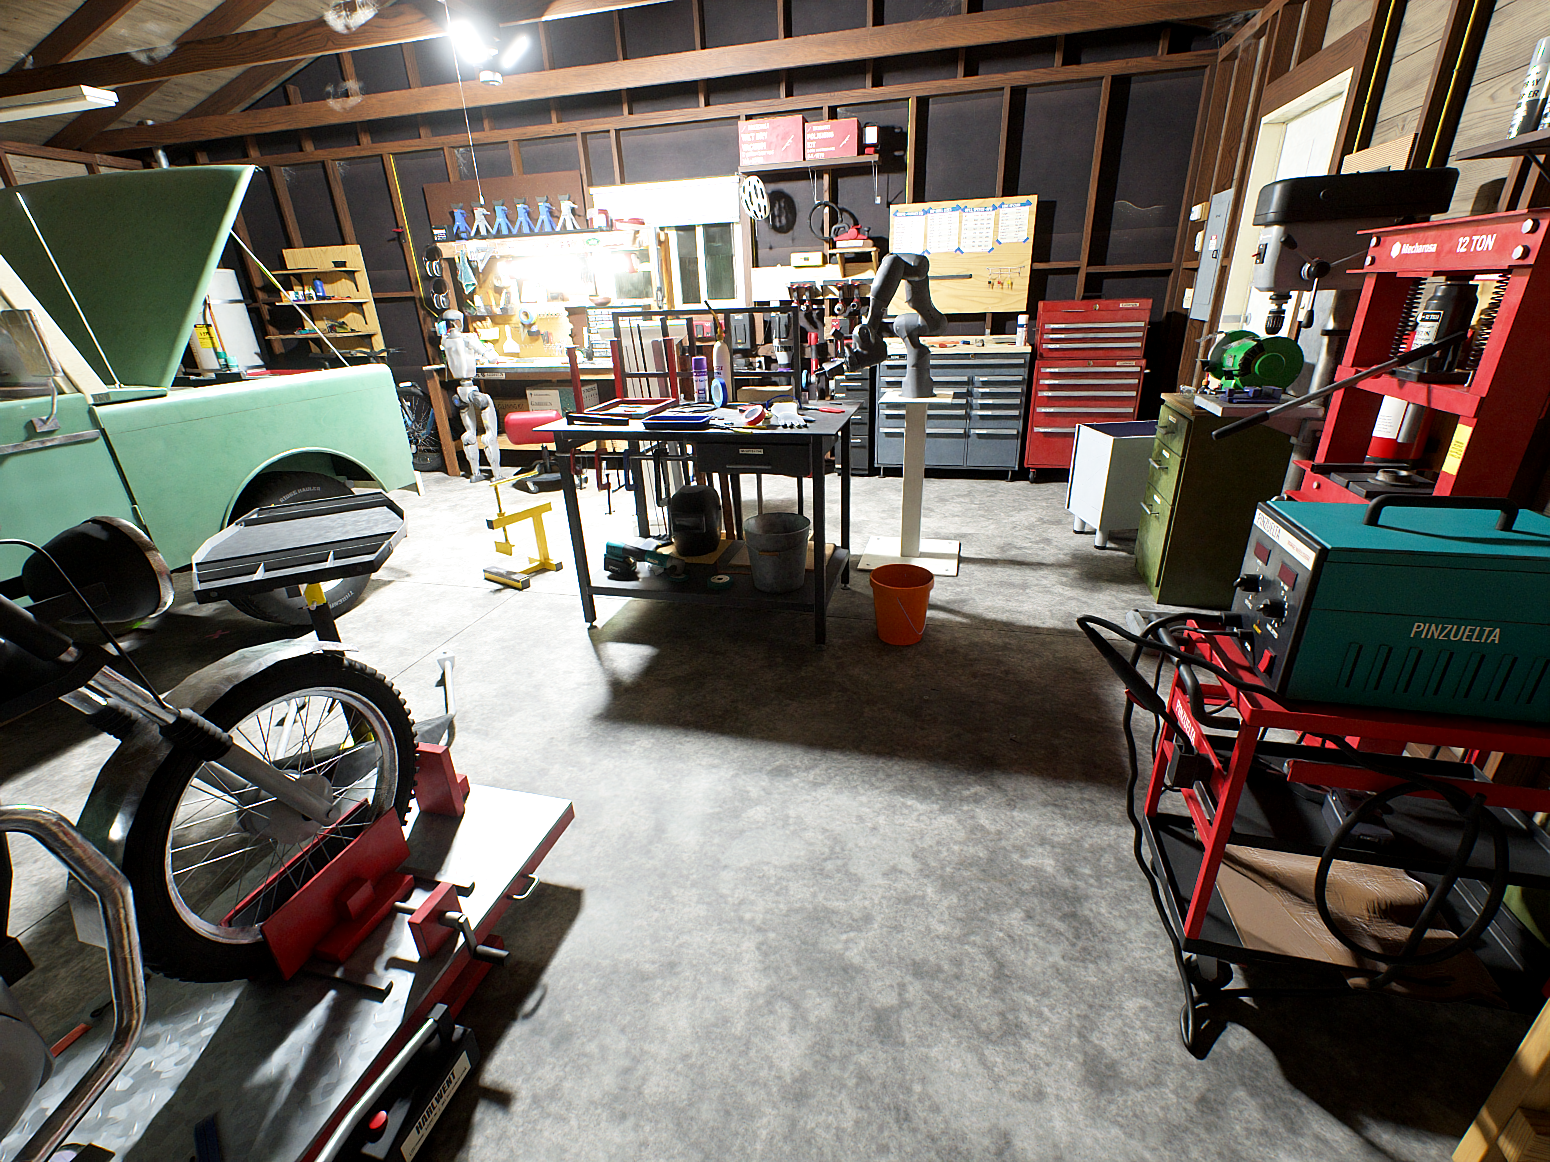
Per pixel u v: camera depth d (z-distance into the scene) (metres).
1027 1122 1.180
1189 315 4.306
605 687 2.548
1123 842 1.757
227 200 2.664
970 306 4.966
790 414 2.548
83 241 2.747
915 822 1.849
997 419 4.783
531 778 2.079
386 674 2.699
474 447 5.456
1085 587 3.215
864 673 2.573
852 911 1.593
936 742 2.169
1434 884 1.426
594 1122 1.205
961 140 4.668
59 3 4.285
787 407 2.630
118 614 0.979
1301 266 2.104
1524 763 1.691
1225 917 1.372
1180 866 1.494
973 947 1.495
